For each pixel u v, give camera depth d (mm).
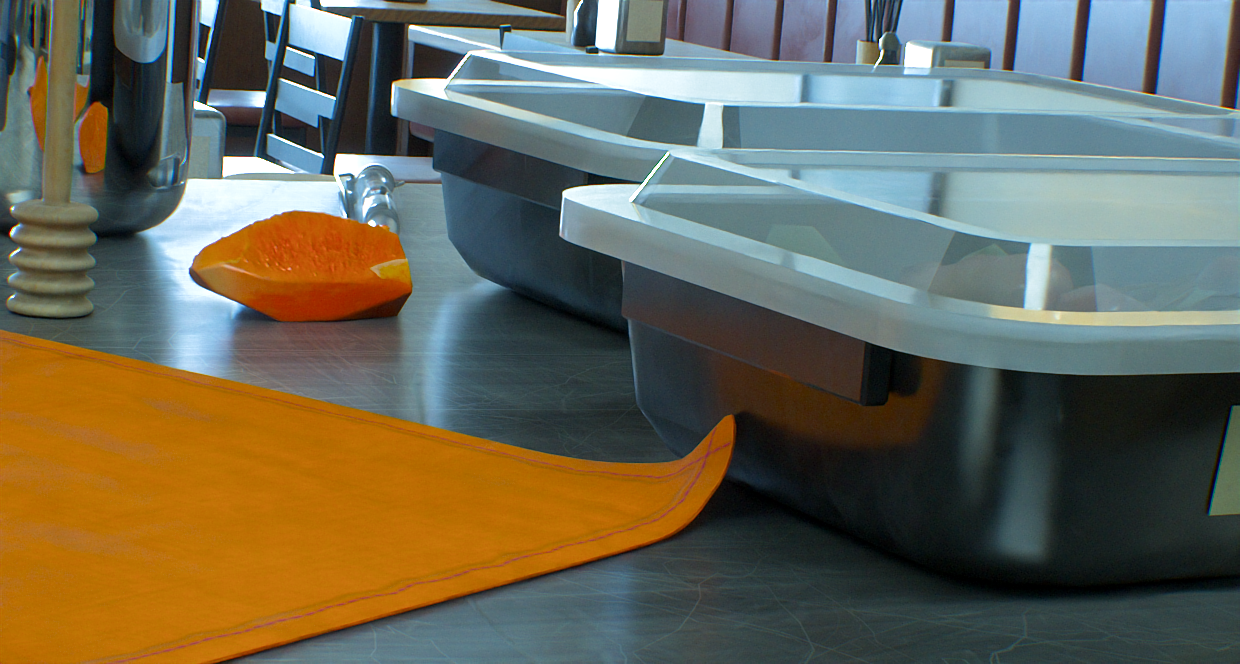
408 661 440
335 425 599
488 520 528
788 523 549
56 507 512
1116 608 505
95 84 808
